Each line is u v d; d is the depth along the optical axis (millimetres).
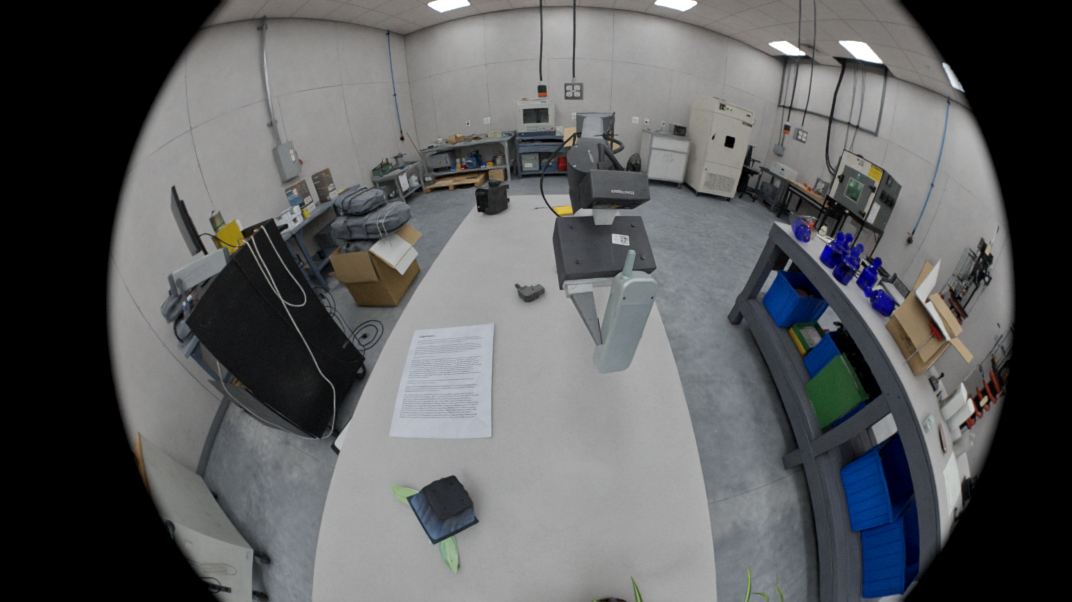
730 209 3662
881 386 427
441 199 3815
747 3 1147
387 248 1635
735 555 619
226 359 397
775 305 1343
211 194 630
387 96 2932
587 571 232
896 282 1426
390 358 510
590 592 205
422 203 3760
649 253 301
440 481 265
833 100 1744
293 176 1607
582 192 263
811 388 911
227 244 475
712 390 1336
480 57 3214
